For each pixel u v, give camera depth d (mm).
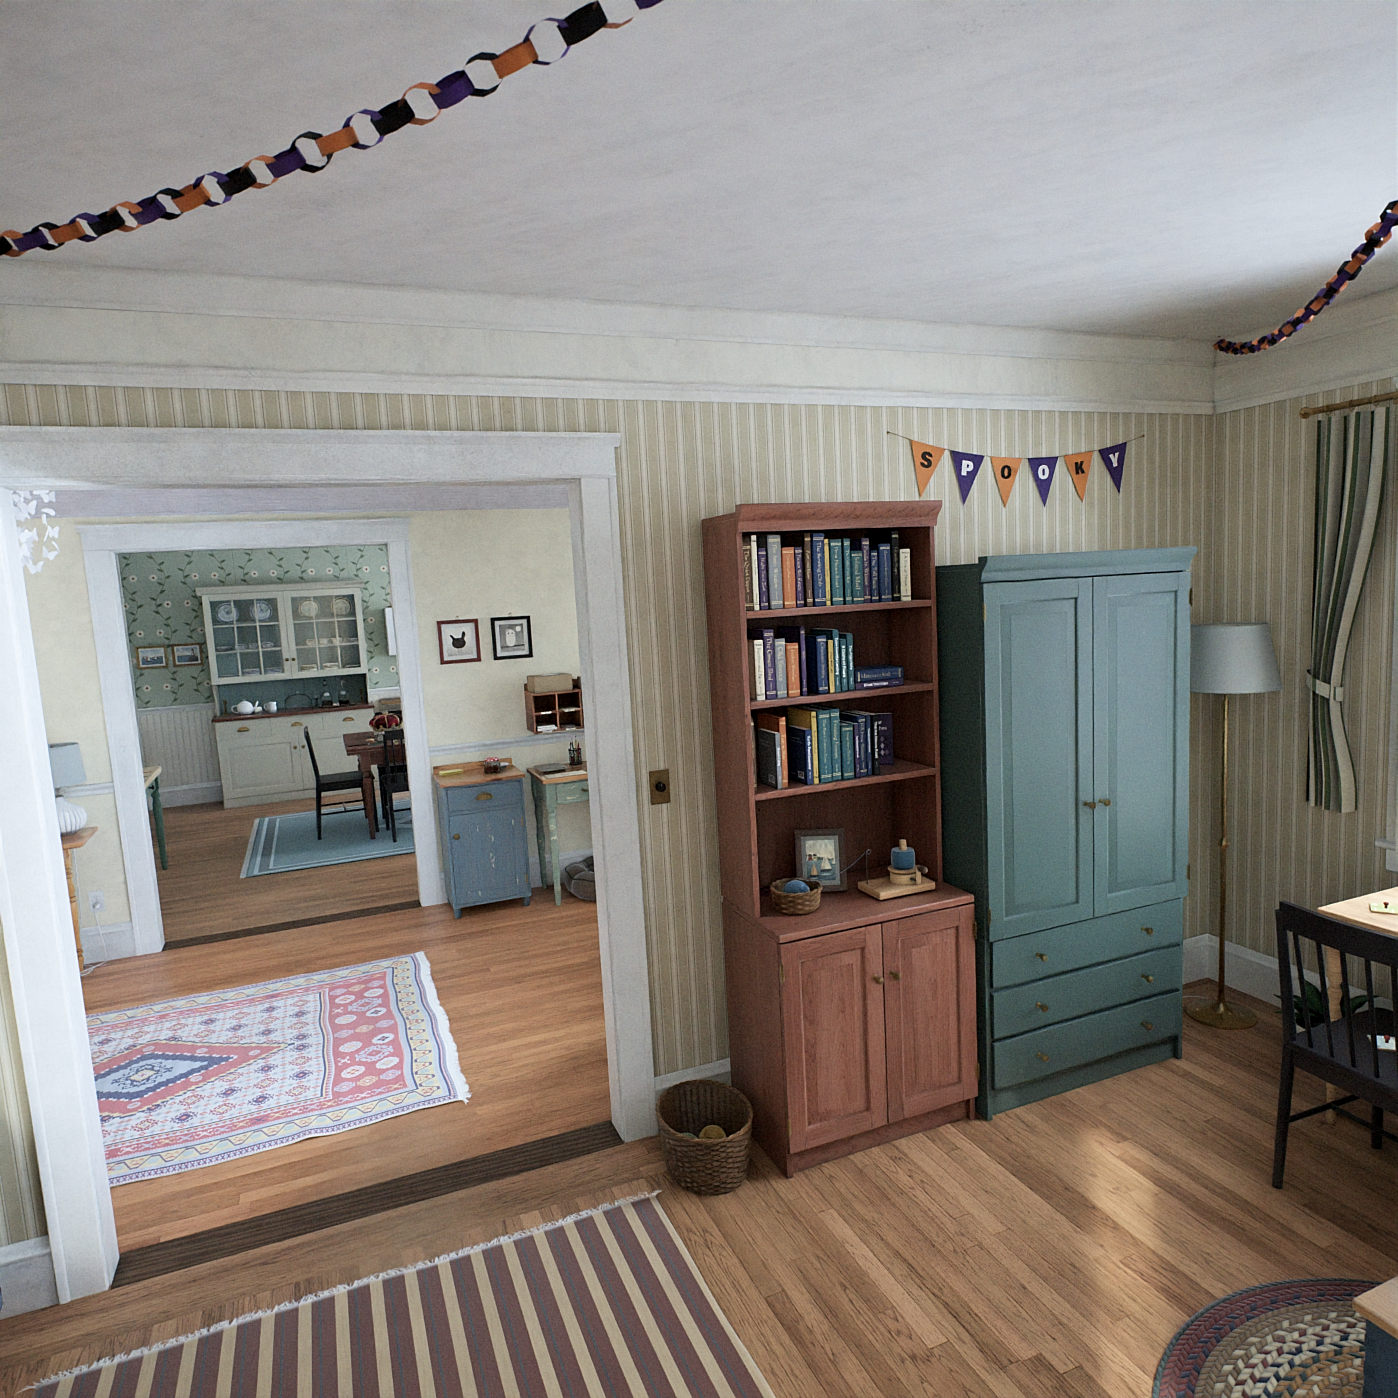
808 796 3337
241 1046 4050
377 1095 3587
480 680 5830
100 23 1409
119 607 5111
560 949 4988
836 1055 2972
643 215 2242
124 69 1530
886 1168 2997
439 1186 3020
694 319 3009
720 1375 2238
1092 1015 3356
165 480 2510
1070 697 3167
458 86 1201
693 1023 3288
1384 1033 2767
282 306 2576
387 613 9653
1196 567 4005
